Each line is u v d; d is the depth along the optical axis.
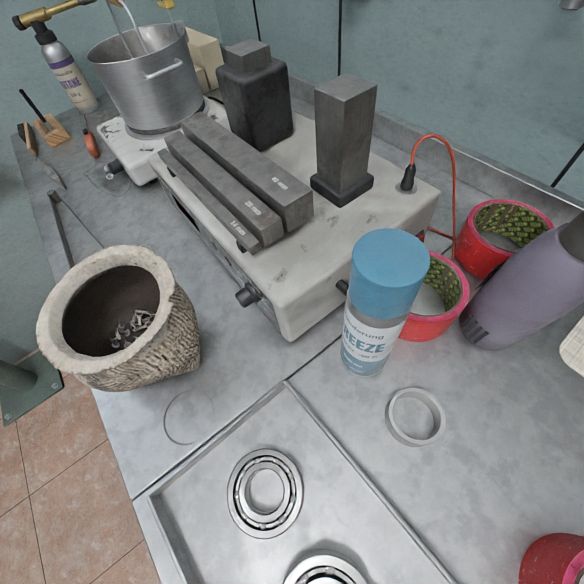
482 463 0.310
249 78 0.384
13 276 1.190
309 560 0.264
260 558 0.287
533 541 0.272
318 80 0.835
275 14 0.818
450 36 0.515
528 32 0.431
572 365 0.349
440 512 0.292
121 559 0.976
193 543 0.299
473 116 0.562
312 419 0.351
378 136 0.643
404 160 0.595
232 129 0.481
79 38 0.873
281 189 0.330
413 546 0.278
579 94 0.425
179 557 0.282
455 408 0.342
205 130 0.421
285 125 0.462
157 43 0.635
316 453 0.331
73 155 0.767
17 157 0.802
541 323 0.289
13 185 1.003
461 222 0.491
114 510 1.057
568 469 0.298
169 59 0.536
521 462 0.306
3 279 1.173
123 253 0.343
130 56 0.619
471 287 0.424
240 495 0.302
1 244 1.092
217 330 0.434
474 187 0.532
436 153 0.554
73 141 0.810
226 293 0.468
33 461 1.180
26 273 1.214
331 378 0.378
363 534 0.288
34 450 1.203
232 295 0.465
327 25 0.705
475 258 0.411
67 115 0.912
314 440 0.339
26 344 1.421
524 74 0.463
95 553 0.993
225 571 0.284
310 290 0.330
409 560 0.273
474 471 0.307
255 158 0.368
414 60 0.590
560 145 0.478
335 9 0.663
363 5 0.607
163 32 0.615
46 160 0.771
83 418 1.254
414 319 0.346
